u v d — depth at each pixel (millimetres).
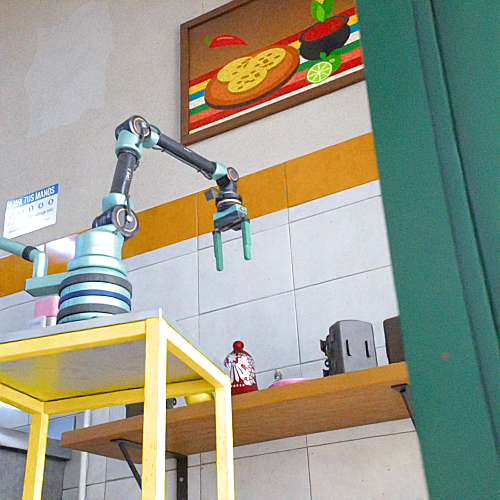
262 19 2421
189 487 1911
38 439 1538
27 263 2544
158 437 1101
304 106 2210
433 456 408
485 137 496
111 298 1398
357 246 1931
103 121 2644
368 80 526
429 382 425
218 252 1837
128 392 1525
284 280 2003
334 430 1774
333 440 1766
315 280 1955
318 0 2328
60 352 1310
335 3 2287
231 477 1403
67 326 1227
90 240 1461
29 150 2788
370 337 1583
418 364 431
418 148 488
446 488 400
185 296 2153
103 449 1820
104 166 2552
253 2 2471
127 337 1192
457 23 542
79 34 2904
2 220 2710
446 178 477
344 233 1966
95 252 1448
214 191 1805
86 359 1351
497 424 407
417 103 502
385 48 531
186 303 2141
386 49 531
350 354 1543
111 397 1532
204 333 2069
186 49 2537
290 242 2043
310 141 2149
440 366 426
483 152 493
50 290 1455
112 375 1444
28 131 2835
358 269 1904
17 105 2930
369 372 1451
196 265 2176
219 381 1435
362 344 1569
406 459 1668
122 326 1198
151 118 2526
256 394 1557
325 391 1482
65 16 2993
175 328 1241
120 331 1196
